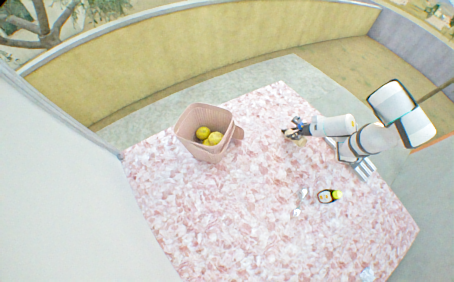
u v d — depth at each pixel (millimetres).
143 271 412
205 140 763
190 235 675
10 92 241
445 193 772
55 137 391
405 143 281
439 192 841
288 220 717
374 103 329
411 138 263
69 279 185
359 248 630
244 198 767
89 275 234
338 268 589
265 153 885
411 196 1139
